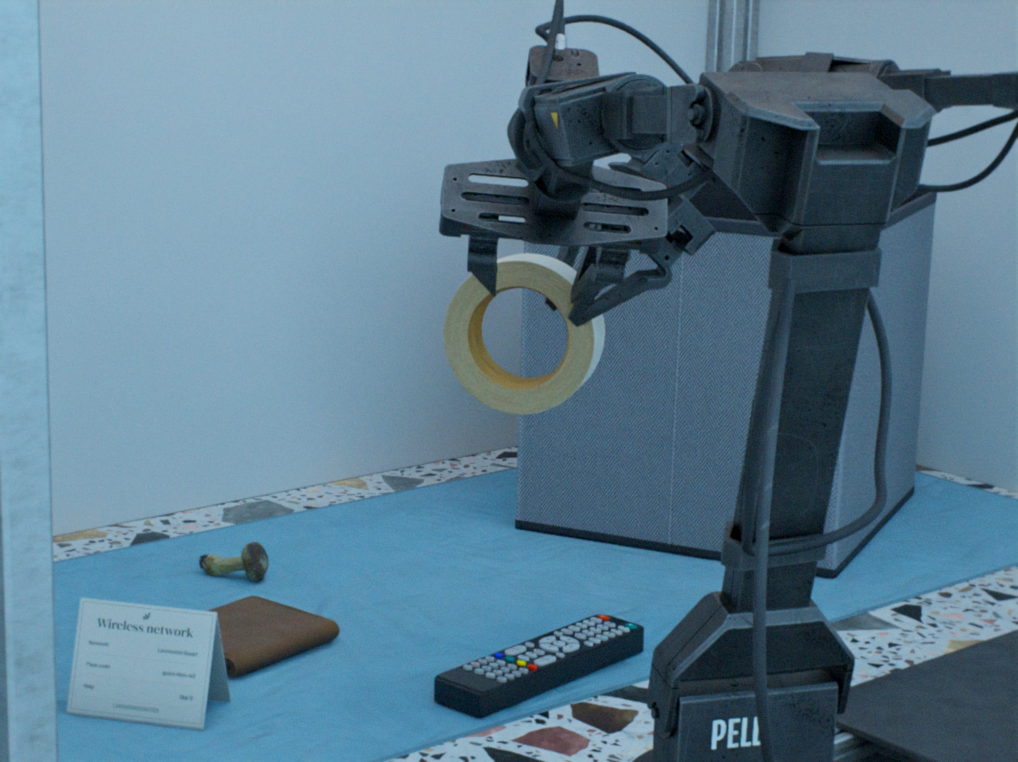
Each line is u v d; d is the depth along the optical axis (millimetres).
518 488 1835
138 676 1390
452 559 1754
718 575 1732
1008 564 1783
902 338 1864
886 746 1331
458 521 1862
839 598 1682
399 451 2028
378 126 1933
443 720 1407
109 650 1397
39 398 552
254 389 1898
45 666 570
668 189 1116
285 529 1824
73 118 1722
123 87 1747
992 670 1459
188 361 1844
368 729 1388
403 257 1983
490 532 1832
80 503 1799
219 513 1869
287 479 1943
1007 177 1973
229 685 1459
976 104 1365
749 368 1722
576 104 1148
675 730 1026
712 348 1732
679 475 1768
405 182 1967
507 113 2035
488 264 1364
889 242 1770
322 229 1913
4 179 533
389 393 2005
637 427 1775
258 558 1669
